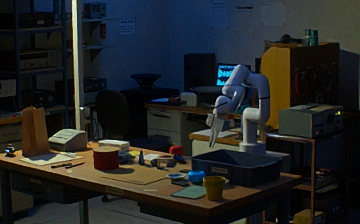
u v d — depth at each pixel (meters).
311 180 5.285
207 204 3.529
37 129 4.630
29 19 6.460
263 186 3.830
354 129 6.636
